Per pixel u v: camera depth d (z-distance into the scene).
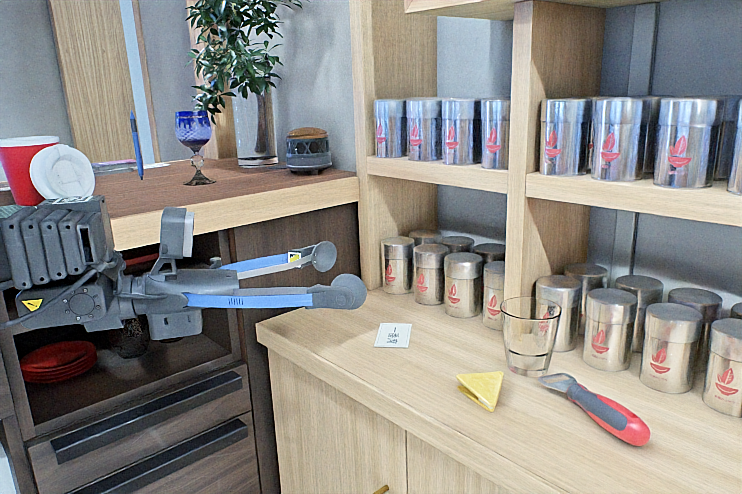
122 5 2.754
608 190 0.727
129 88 2.754
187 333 0.603
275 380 1.032
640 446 0.639
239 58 0.945
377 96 1.060
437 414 0.713
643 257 0.922
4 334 0.780
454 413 0.714
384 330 0.959
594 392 0.750
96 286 0.514
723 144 0.700
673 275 0.892
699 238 0.852
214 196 0.950
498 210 1.114
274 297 0.568
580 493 0.570
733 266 0.825
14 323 0.471
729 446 0.633
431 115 0.952
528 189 0.817
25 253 0.459
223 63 1.055
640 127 0.707
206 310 1.081
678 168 0.664
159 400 0.926
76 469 0.863
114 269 0.548
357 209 1.145
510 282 0.876
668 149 0.669
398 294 1.116
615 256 0.945
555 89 0.825
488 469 0.642
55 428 0.850
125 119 2.769
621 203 0.718
